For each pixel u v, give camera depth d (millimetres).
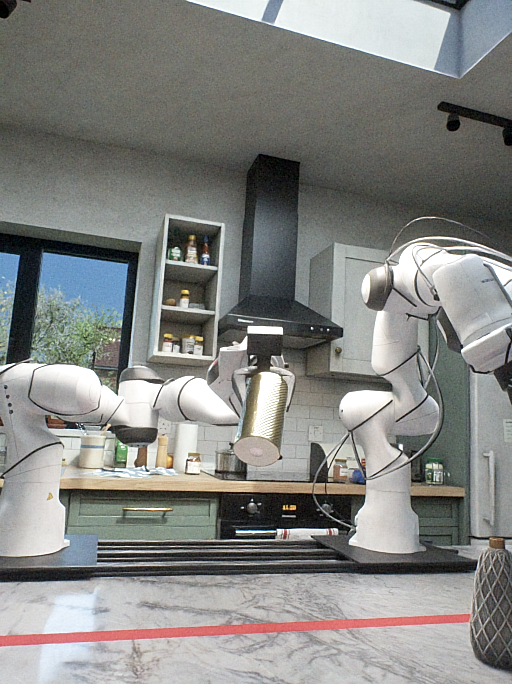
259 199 2881
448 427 2745
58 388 1101
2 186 2722
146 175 2958
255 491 2273
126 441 1393
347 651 749
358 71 2217
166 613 858
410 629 848
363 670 691
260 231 2852
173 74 2302
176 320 2833
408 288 1115
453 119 2402
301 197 3230
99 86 2414
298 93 2384
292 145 2821
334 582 1091
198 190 3038
